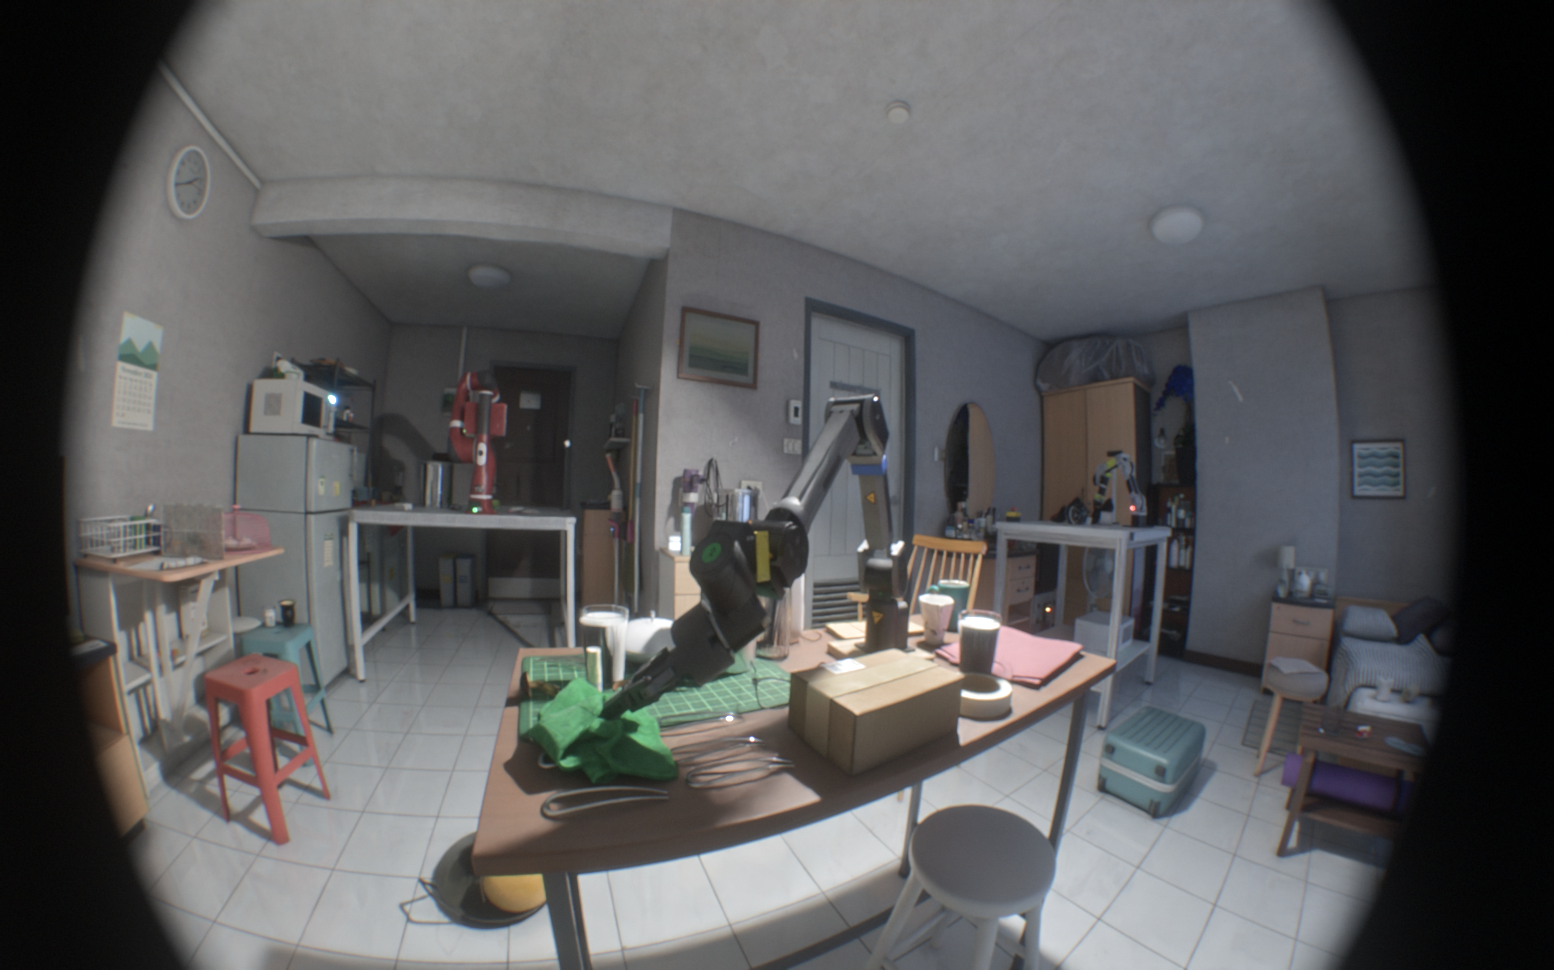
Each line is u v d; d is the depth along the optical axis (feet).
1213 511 7.783
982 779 5.348
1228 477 7.422
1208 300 7.399
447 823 3.777
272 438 4.959
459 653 8.590
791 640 3.068
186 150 2.150
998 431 11.304
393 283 9.072
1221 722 5.191
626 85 4.691
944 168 5.980
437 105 4.301
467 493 12.902
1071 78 3.728
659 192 7.077
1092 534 6.561
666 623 2.647
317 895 2.161
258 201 4.159
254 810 2.544
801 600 3.111
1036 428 12.167
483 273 9.039
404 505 7.072
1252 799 3.222
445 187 5.806
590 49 4.052
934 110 4.869
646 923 3.173
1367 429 4.385
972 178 6.073
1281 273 5.238
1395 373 3.557
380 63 3.302
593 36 3.876
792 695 1.889
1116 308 9.216
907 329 9.831
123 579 1.760
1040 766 5.419
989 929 1.803
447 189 5.825
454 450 7.485
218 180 3.062
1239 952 1.615
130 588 2.100
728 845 1.379
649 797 1.319
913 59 4.131
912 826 3.774
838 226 8.011
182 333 3.010
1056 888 3.223
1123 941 2.356
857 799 1.459
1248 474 6.928
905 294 9.846
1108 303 9.080
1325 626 4.393
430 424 12.322
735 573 1.515
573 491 14.419
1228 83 2.646
